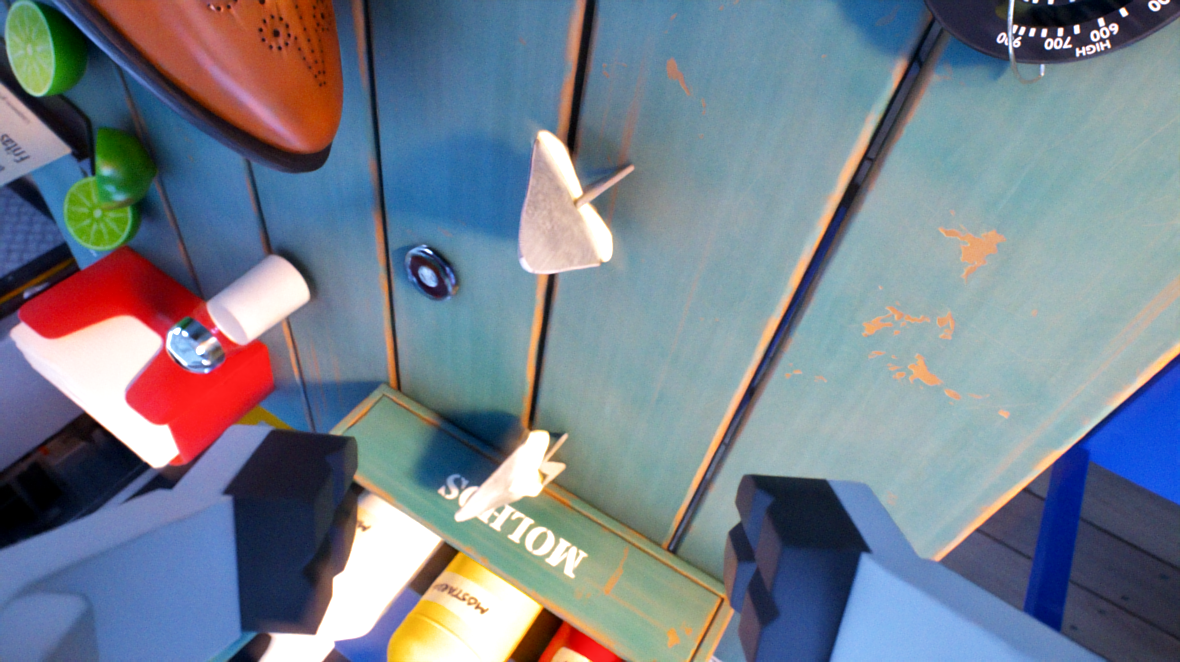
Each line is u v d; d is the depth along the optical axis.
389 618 0.847
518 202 0.316
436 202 0.346
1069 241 0.203
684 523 1.773
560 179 0.258
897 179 0.219
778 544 0.078
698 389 0.324
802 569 0.078
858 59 0.205
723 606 0.399
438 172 0.332
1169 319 0.201
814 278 0.258
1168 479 0.792
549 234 0.244
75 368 0.535
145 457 0.543
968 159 0.205
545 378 0.385
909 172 0.216
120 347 0.552
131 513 0.071
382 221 0.386
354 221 0.395
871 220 0.232
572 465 0.423
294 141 0.273
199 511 0.073
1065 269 0.208
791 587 0.079
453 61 0.288
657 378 0.335
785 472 0.326
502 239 0.336
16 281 2.610
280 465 0.082
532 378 0.395
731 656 0.456
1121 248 0.197
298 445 0.086
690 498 0.381
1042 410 0.239
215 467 0.080
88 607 0.058
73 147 0.509
